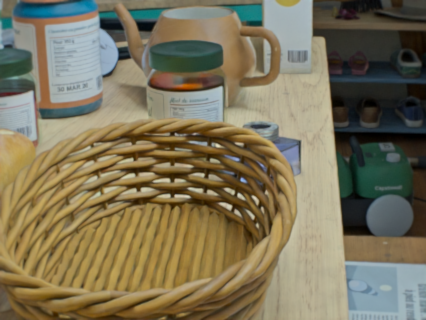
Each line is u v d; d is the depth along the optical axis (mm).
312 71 1155
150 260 617
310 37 1126
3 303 577
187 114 810
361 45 3318
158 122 710
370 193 2377
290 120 951
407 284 1200
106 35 1162
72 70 955
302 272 614
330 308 564
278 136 780
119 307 431
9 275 457
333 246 652
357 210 2383
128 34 1058
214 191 707
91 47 966
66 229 649
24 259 572
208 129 703
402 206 2351
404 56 3271
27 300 448
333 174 794
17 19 946
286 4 1112
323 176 790
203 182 707
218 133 697
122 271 608
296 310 563
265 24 1122
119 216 704
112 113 989
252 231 644
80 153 680
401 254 1302
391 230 2376
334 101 3363
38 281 451
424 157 2893
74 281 587
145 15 1546
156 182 719
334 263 626
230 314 470
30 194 600
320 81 1105
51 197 640
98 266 619
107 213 693
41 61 947
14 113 835
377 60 3332
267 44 1131
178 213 702
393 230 2376
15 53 857
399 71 3078
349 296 1173
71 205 660
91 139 684
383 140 3191
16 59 829
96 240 657
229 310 470
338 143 3168
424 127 3105
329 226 687
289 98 1034
